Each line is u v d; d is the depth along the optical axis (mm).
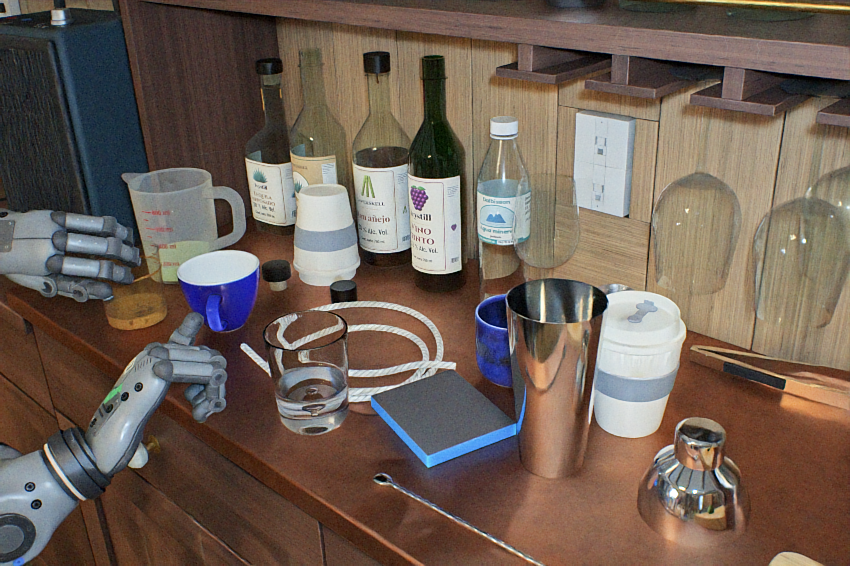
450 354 966
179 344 788
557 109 1020
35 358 1303
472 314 1053
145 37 1184
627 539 686
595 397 814
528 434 745
